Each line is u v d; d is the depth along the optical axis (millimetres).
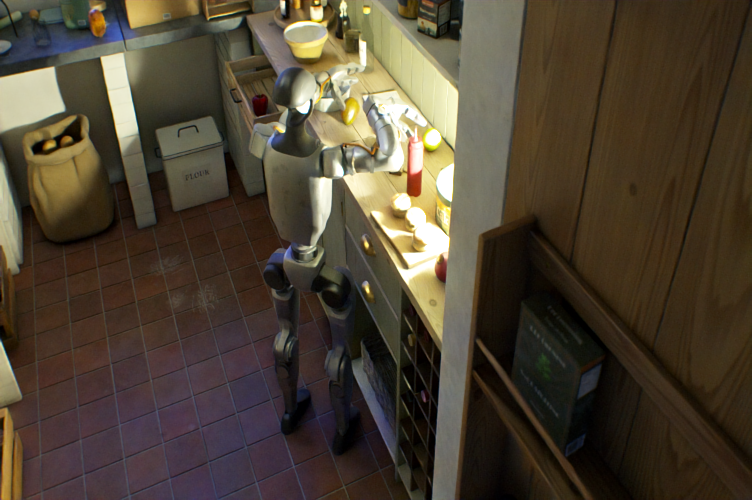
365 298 2425
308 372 3006
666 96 676
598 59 752
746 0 574
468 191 1198
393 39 2819
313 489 2604
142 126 3926
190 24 3290
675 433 770
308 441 2755
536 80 863
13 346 3092
